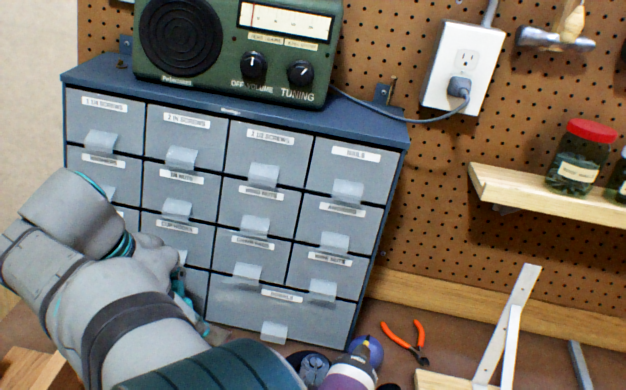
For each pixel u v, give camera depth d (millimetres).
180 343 305
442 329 1041
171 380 260
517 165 926
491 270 1021
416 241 1018
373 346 874
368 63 889
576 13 625
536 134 899
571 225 959
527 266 789
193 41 775
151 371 280
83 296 347
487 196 834
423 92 865
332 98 895
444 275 1040
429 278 1053
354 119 814
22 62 1011
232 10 753
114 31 928
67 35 976
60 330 353
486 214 973
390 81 896
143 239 734
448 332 1036
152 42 784
